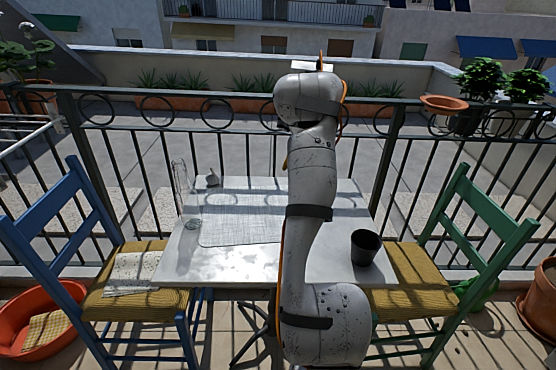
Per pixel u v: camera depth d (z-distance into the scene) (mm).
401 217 2129
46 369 1189
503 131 1210
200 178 1146
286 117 426
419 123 3761
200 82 3804
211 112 3730
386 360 1283
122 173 2439
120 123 3300
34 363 1206
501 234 889
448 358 1304
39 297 1382
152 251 1169
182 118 3514
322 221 377
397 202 2233
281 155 2844
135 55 3598
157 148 2841
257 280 756
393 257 1206
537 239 1976
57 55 3125
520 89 1107
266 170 2593
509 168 2529
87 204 2034
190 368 1116
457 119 1188
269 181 1152
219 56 3605
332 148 394
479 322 1458
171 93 989
